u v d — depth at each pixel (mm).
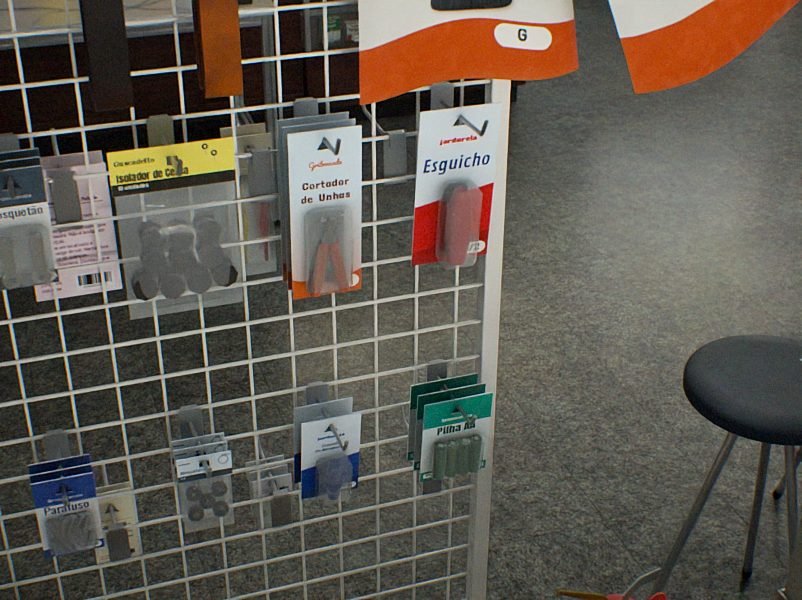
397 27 1162
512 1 1176
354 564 2724
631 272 3945
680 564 2721
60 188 1187
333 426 1355
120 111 4769
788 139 4965
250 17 3862
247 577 2686
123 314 3707
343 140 1184
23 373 3415
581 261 4013
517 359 3481
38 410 3254
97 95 1057
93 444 3120
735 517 2864
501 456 3077
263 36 3905
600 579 2679
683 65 1158
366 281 3891
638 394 3323
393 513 2880
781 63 5828
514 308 3739
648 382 3375
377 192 4496
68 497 1272
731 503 2909
